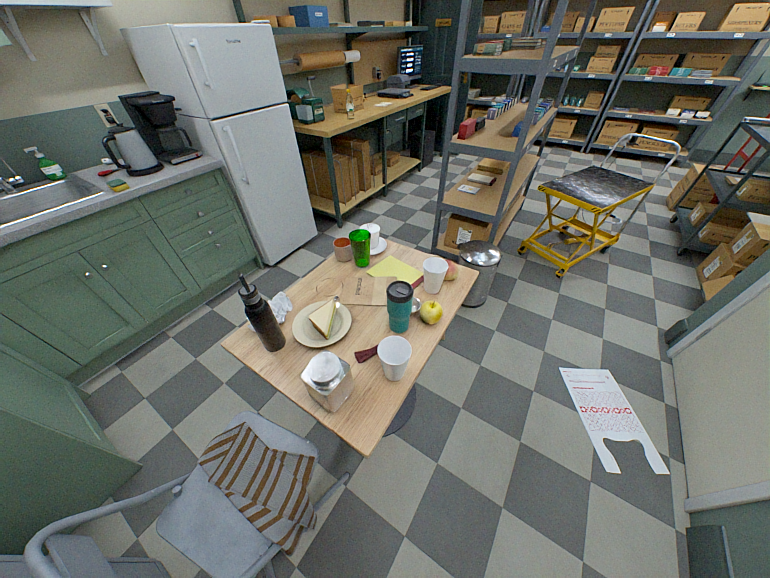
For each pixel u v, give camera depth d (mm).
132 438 1355
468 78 3580
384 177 3100
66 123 1491
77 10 1380
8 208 1348
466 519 1104
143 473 1244
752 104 3366
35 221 1145
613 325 1802
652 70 3402
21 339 1250
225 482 826
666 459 1238
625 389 1484
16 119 1350
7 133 1343
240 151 1713
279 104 1834
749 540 862
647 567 990
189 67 1362
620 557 1011
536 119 1877
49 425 929
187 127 1706
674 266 2226
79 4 1254
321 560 1026
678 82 3316
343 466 1251
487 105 4935
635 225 2693
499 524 1091
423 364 803
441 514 1118
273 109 1790
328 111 2649
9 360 1118
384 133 2777
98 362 1598
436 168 3898
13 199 1352
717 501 993
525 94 4547
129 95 1459
